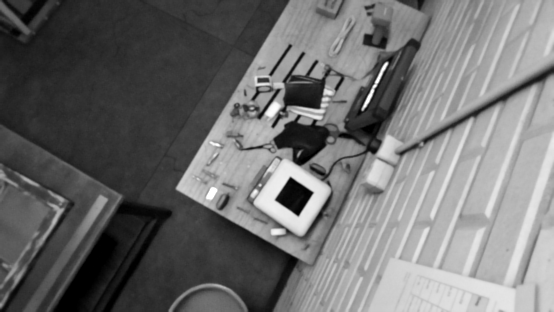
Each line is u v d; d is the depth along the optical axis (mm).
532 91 389
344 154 1257
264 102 1305
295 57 1354
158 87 2330
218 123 1283
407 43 1030
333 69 1343
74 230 1239
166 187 2159
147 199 2139
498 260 300
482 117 478
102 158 2203
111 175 2176
